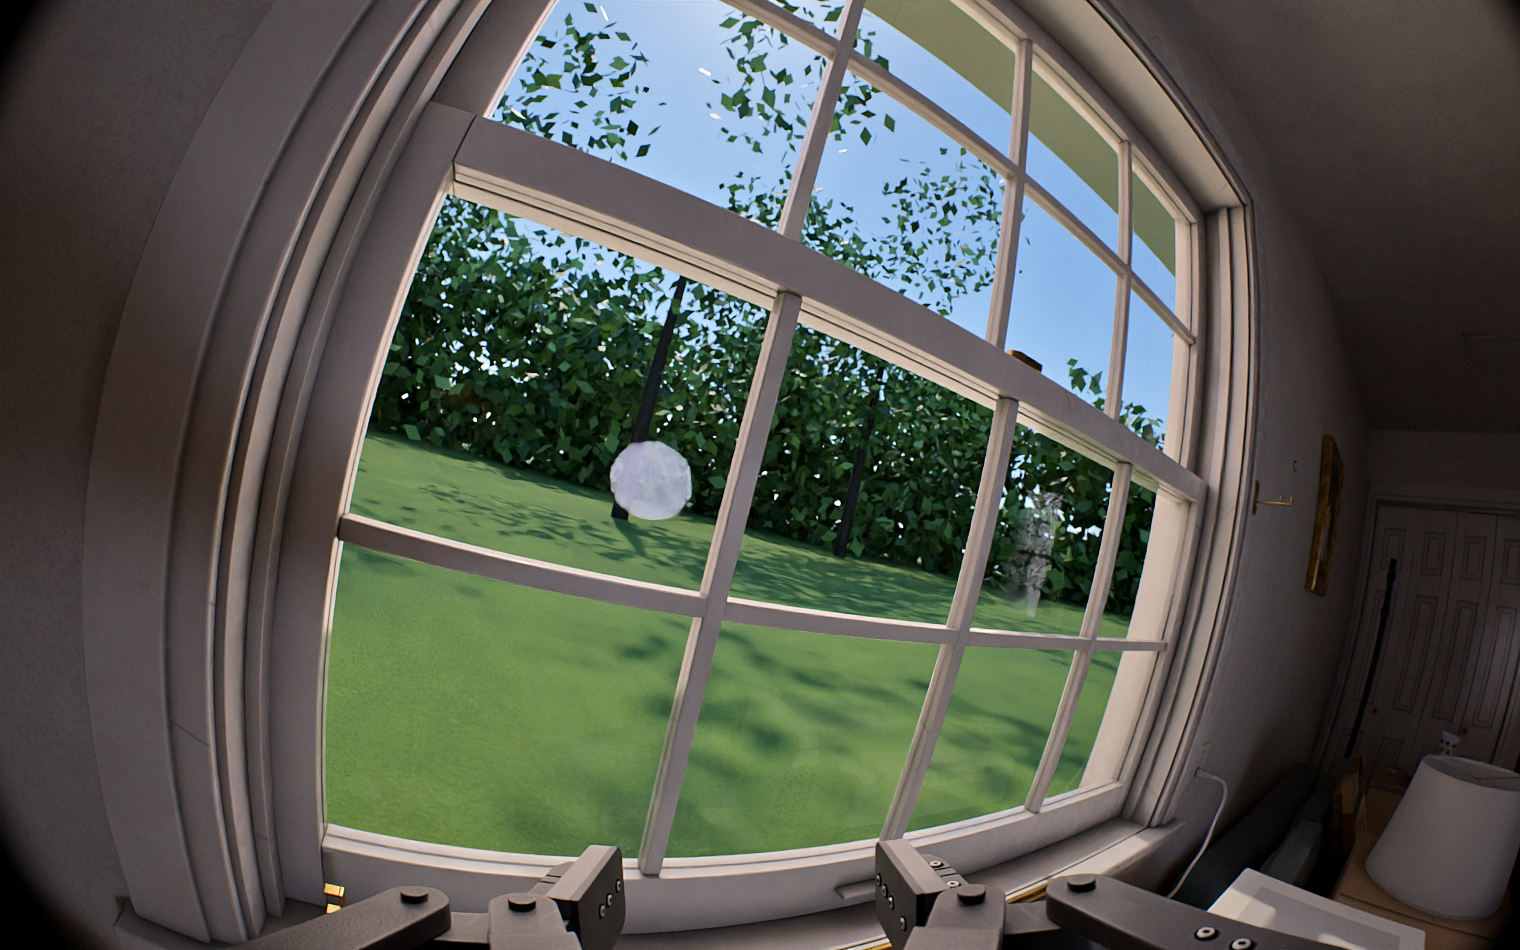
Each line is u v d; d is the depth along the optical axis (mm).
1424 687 1455
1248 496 761
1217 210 855
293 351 248
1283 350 921
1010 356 534
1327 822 823
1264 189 916
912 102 529
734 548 411
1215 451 799
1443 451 1626
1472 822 317
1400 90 543
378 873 279
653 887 380
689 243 381
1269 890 456
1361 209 920
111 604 156
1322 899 395
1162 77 631
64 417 149
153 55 147
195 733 182
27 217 114
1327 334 1266
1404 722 1494
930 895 80
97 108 132
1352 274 1168
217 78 178
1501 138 406
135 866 135
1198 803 845
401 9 221
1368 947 255
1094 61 656
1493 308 817
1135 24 590
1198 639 752
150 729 162
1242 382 781
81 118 126
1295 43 634
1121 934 51
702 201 384
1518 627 1033
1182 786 724
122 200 158
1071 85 678
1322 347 1203
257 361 215
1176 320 802
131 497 167
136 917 122
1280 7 581
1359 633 1898
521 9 337
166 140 168
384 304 291
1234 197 796
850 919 455
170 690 177
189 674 185
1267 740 1134
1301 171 945
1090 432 607
